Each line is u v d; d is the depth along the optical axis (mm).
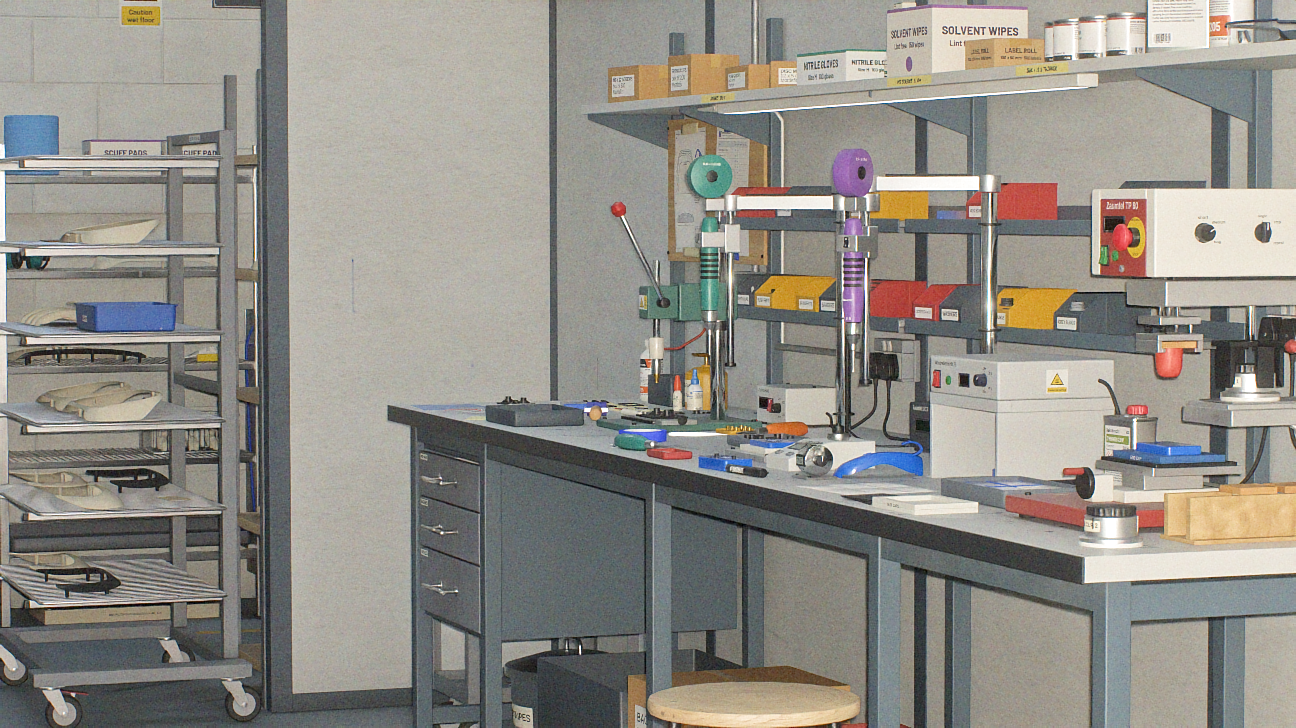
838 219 6369
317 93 8705
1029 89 5599
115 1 11060
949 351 6509
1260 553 4448
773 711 4685
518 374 8935
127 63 11084
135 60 11093
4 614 10430
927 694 6640
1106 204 4842
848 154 5531
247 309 11223
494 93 8874
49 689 8385
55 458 10566
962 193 6437
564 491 7267
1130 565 4380
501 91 8881
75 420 8457
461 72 8839
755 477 5639
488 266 8891
